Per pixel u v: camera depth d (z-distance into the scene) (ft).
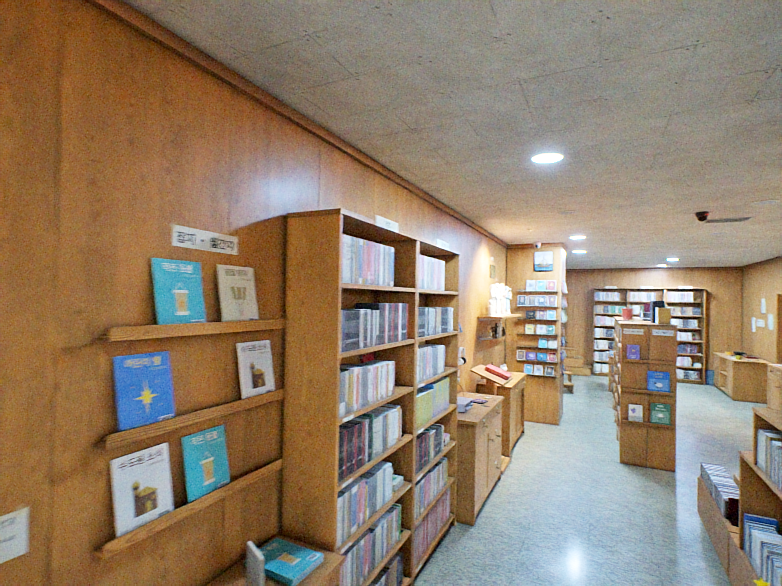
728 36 4.688
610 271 35.992
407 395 8.848
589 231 17.595
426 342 11.840
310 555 5.858
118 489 4.341
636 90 5.909
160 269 4.757
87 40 4.090
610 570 9.656
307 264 6.463
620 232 17.709
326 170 7.657
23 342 3.667
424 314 9.466
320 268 6.357
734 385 27.068
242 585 5.357
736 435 19.865
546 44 4.891
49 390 3.845
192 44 5.010
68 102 3.951
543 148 8.197
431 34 4.744
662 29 4.588
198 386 5.272
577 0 4.171
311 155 7.257
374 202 9.286
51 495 3.869
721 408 25.022
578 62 5.246
